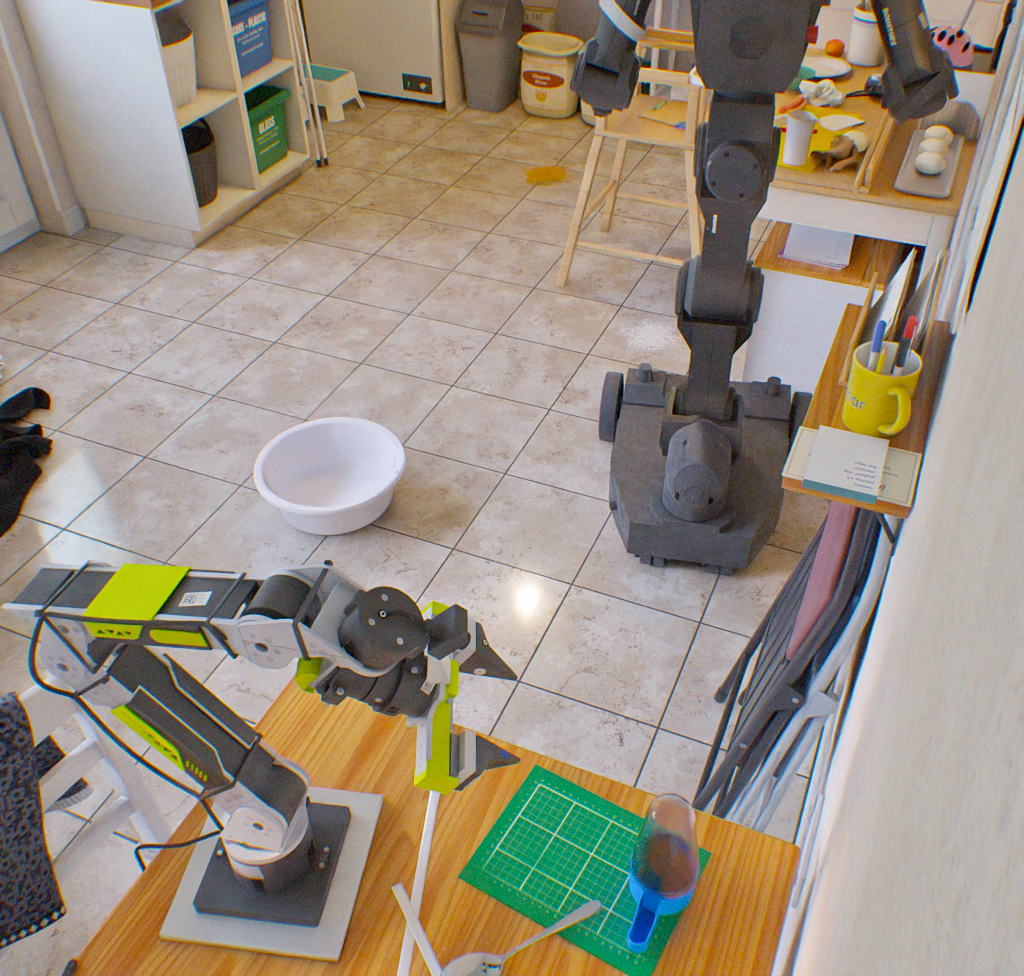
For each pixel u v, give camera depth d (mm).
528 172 4459
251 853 1111
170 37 3817
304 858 1152
